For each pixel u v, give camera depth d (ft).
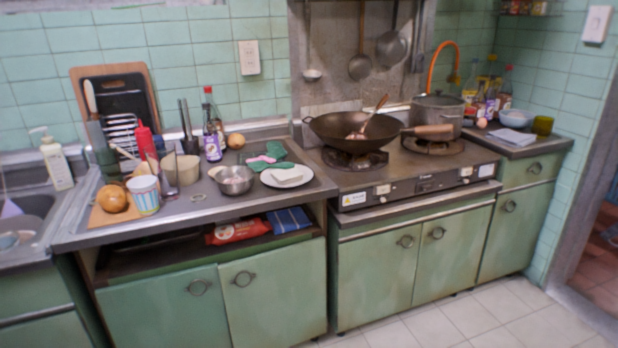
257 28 4.357
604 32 4.084
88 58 3.854
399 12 4.920
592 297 5.458
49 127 3.989
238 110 4.695
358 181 3.896
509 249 5.310
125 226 3.021
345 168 4.212
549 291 5.598
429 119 4.398
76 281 3.298
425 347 4.778
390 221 4.158
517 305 5.386
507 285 5.785
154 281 3.446
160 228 3.084
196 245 3.825
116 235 2.967
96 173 4.076
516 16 5.239
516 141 4.453
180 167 3.968
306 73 4.779
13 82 3.697
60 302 3.083
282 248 3.844
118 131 4.056
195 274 3.581
